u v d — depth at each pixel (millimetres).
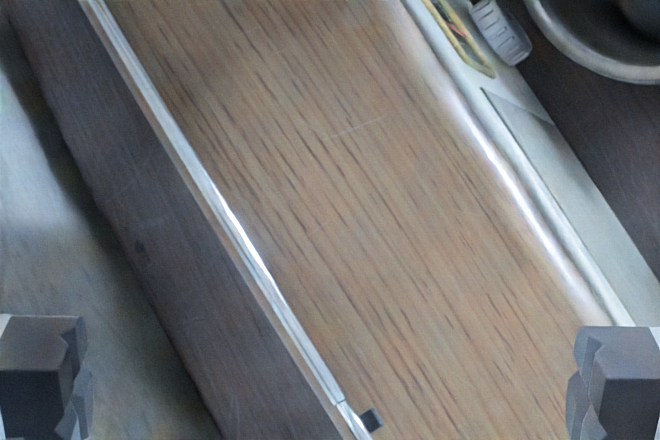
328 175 386
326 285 393
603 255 408
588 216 431
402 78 374
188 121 397
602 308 379
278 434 603
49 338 132
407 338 389
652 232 532
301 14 379
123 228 608
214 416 612
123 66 403
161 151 594
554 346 375
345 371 397
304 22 379
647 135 525
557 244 377
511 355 380
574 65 528
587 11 476
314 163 387
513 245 373
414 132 376
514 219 373
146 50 397
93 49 596
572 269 376
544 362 377
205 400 612
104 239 646
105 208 609
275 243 396
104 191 608
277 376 597
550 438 381
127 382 598
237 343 600
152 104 387
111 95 597
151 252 606
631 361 143
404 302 387
